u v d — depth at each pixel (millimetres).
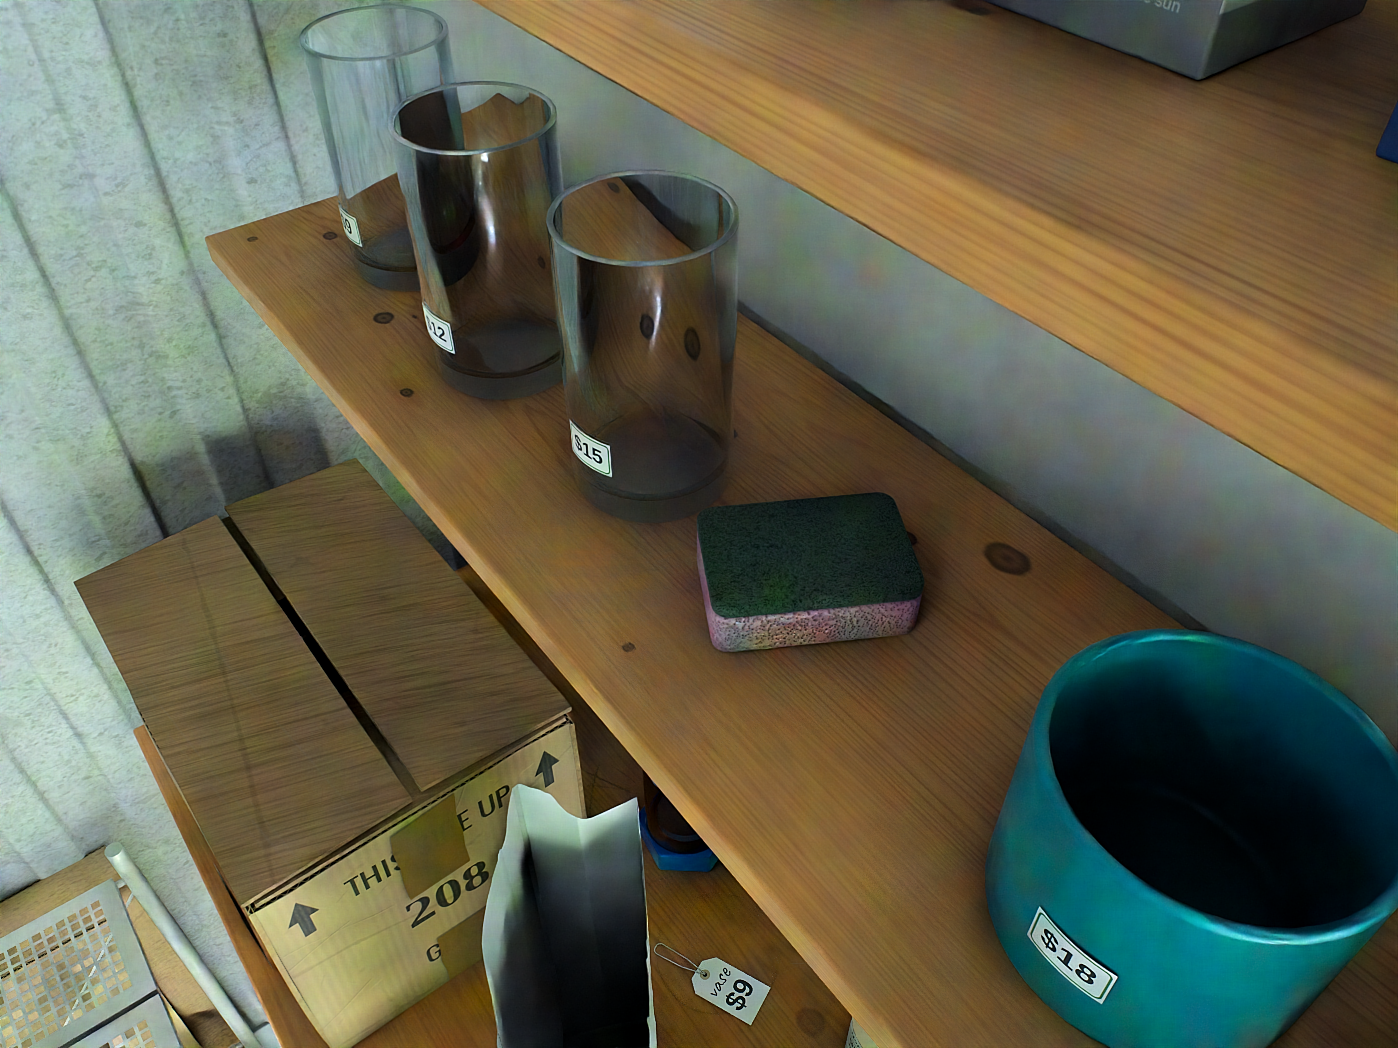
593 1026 876
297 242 764
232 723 801
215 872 992
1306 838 393
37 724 1137
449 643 852
